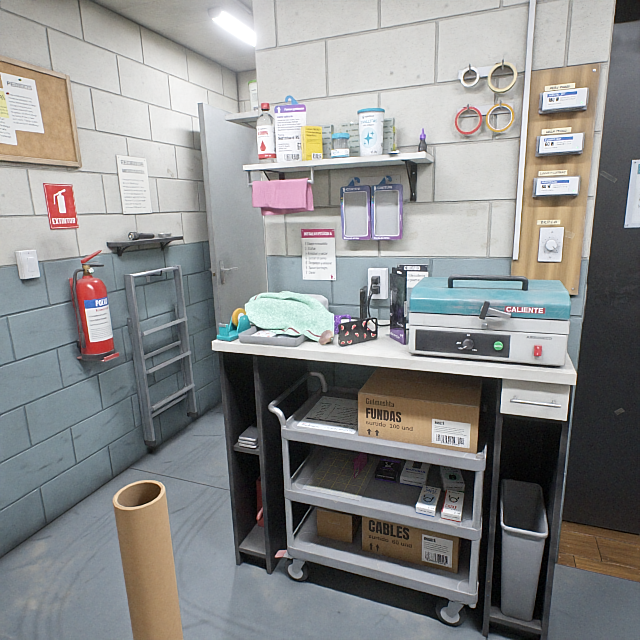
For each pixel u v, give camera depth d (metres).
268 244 1.958
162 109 2.685
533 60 1.467
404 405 1.482
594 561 1.811
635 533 1.940
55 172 2.067
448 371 1.320
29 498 2.038
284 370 1.805
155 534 0.344
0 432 1.900
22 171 1.925
